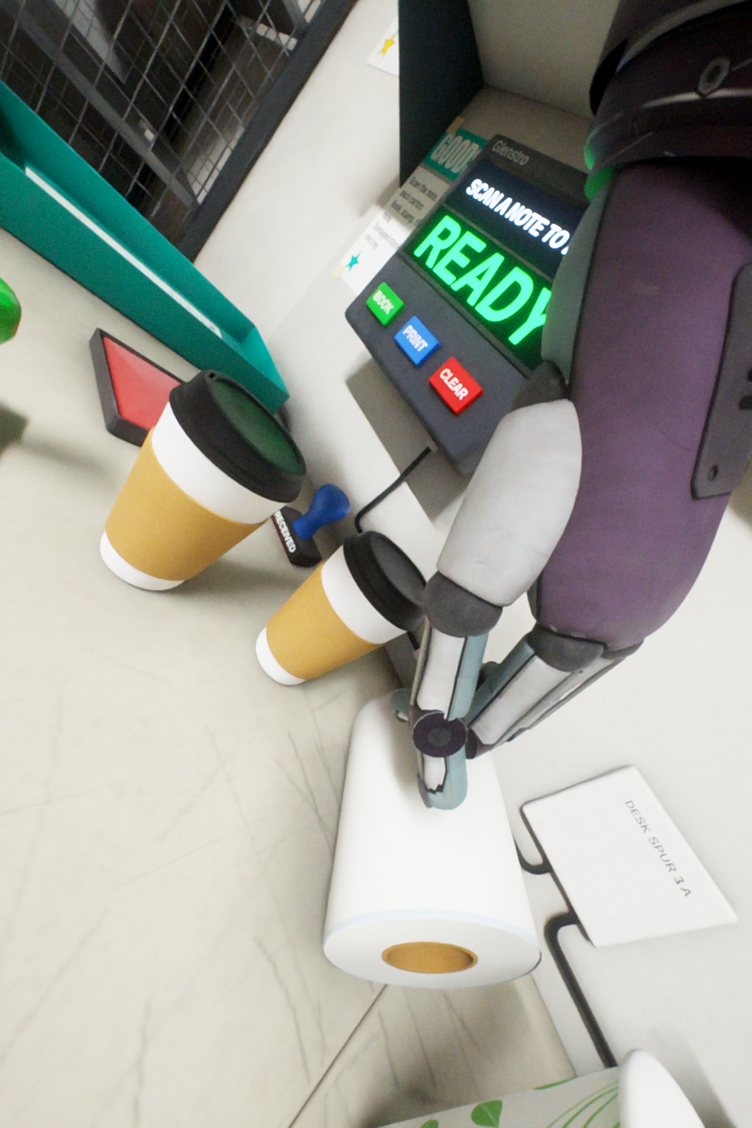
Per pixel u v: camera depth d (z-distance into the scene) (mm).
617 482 69
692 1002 206
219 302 513
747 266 59
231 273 785
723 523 239
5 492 161
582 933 238
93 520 188
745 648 222
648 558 74
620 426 67
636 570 74
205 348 387
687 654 236
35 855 107
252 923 139
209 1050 112
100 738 136
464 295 307
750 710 216
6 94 326
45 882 105
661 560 75
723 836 212
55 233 282
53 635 143
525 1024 218
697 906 205
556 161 286
